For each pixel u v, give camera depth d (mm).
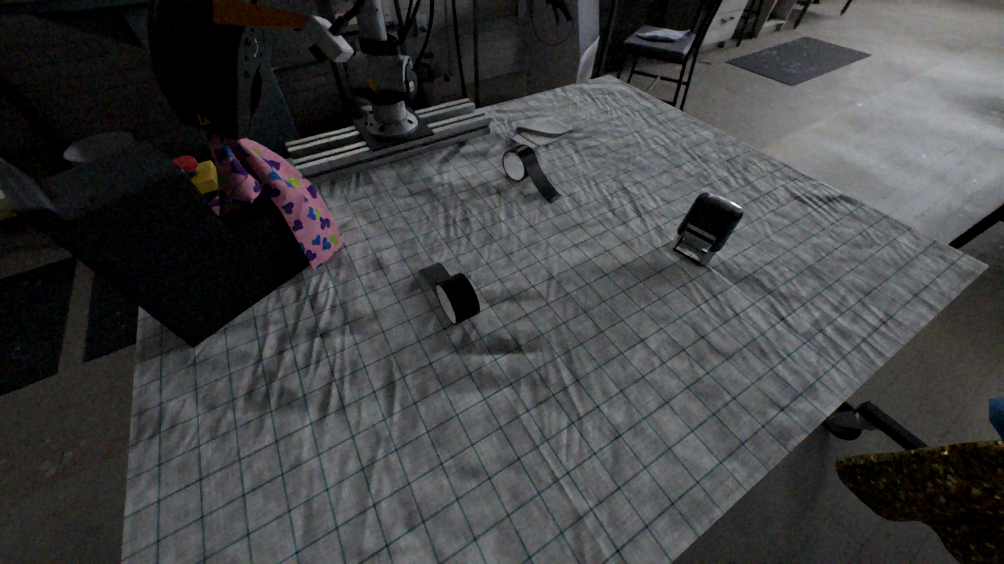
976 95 2744
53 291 1471
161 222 369
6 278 1514
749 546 941
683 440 393
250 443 389
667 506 353
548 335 478
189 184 374
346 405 416
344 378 438
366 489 361
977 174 2056
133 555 326
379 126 714
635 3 3199
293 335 476
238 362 451
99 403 1177
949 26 3873
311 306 507
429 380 436
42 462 1062
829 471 1057
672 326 488
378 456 381
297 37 2088
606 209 650
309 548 330
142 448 385
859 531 963
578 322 492
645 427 402
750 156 767
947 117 2508
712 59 3208
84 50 1696
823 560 923
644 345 469
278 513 348
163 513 347
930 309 509
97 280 1509
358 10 326
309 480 366
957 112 2559
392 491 360
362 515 347
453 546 332
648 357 458
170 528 339
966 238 1615
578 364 451
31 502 997
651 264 562
